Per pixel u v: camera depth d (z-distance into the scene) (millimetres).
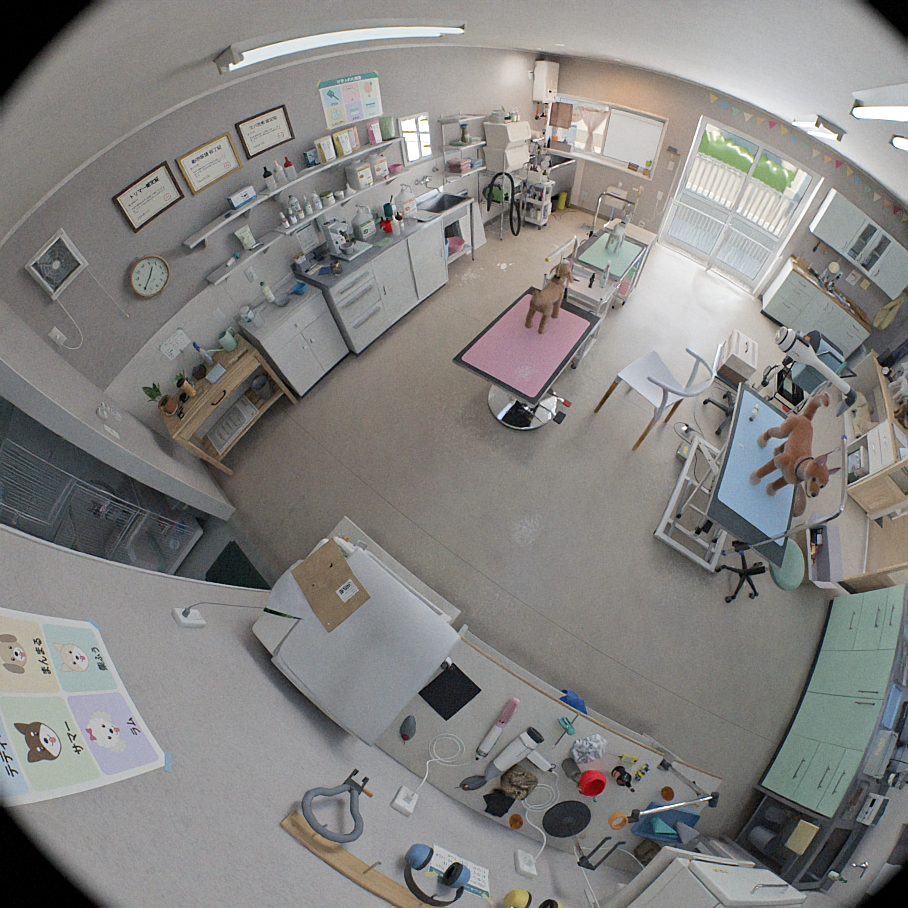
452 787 840
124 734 251
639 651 1708
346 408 2546
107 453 1054
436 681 1042
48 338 769
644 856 558
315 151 1557
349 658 906
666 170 2884
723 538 1942
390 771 805
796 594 1735
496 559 2016
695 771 782
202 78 487
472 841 601
